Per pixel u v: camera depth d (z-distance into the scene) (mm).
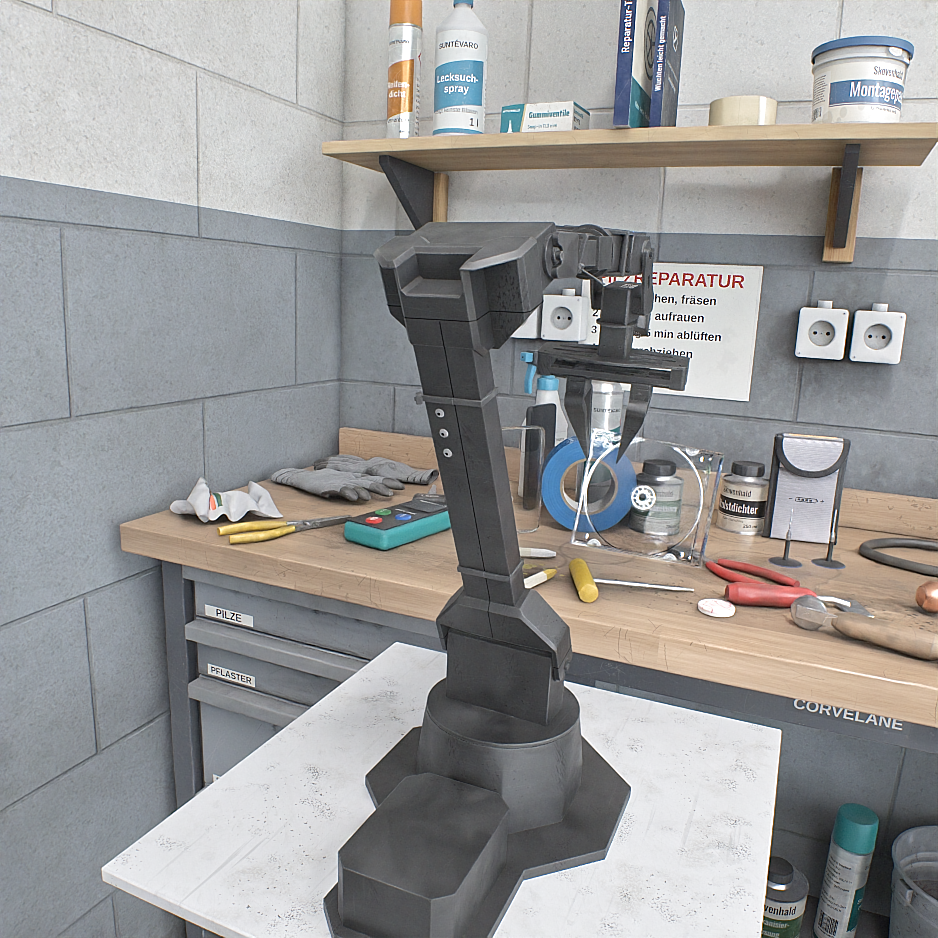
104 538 1096
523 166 1308
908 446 1210
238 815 595
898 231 1161
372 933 473
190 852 552
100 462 1073
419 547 1039
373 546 1019
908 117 1128
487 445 486
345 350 1589
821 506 1114
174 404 1189
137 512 1147
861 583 968
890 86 983
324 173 1464
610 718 764
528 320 1369
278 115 1321
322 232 1484
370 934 474
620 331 765
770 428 1289
